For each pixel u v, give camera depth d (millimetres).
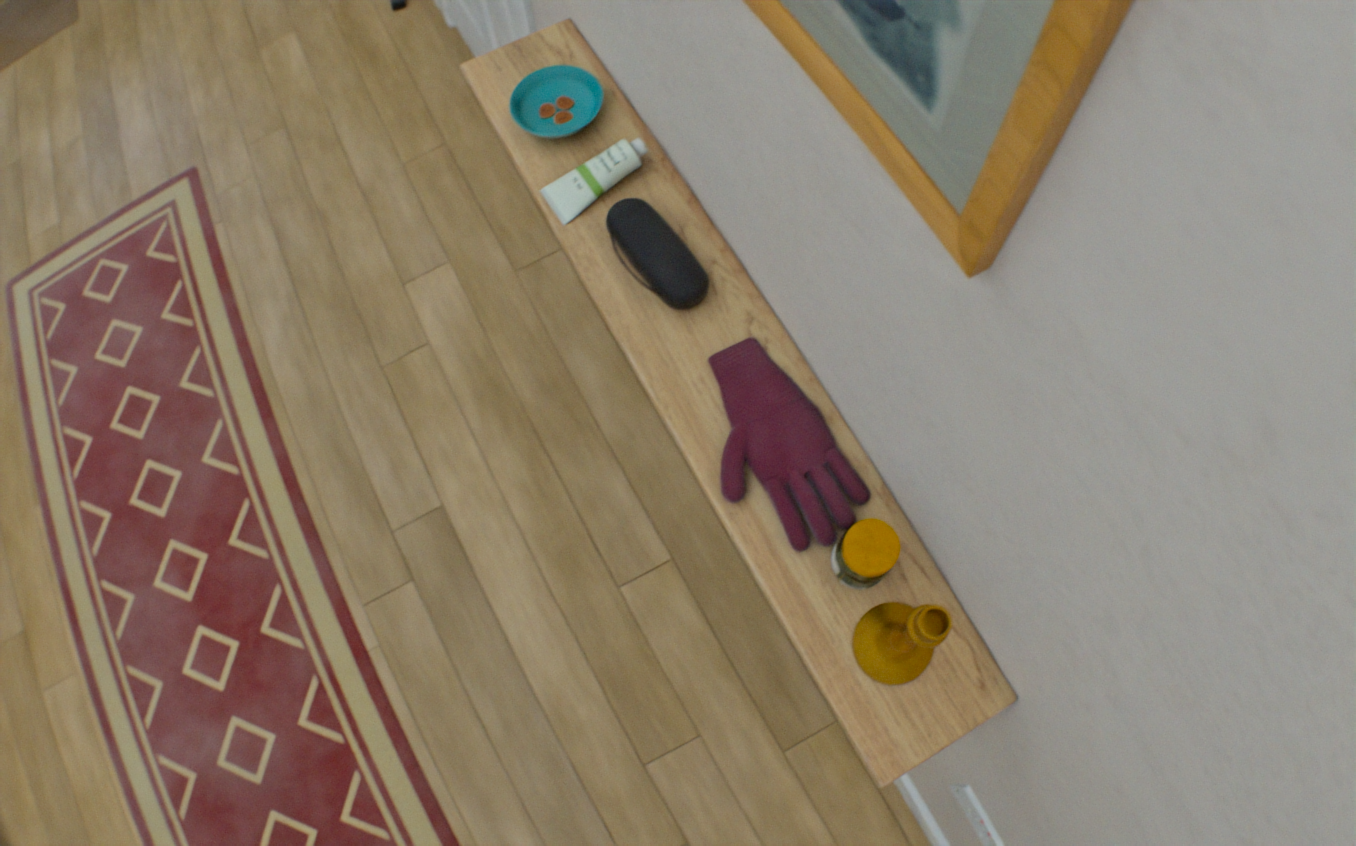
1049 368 532
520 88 1084
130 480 1876
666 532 1828
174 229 2117
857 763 1659
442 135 2195
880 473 932
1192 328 390
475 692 1719
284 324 2013
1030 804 961
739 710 1701
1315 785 424
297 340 1997
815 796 1639
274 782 1644
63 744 1663
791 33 581
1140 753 636
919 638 721
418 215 2108
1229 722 495
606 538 1826
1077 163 413
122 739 1667
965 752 1126
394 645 1752
